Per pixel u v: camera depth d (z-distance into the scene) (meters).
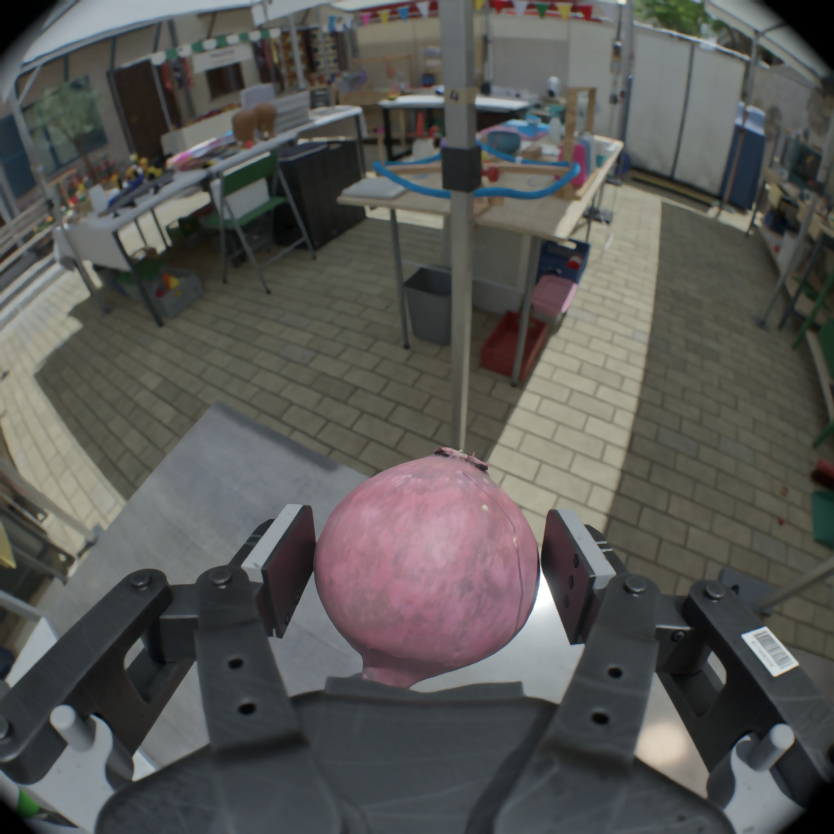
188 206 3.794
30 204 3.443
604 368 1.641
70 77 2.781
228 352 1.900
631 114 3.033
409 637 0.092
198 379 1.791
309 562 0.114
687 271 2.171
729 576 0.978
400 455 1.436
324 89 4.175
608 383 1.581
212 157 2.021
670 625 0.063
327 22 6.000
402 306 1.598
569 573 0.091
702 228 2.676
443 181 0.600
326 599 0.104
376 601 0.093
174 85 4.434
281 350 1.860
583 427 1.456
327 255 2.441
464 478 0.114
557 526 0.104
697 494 1.218
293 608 0.098
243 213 1.971
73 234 1.884
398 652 0.095
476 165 0.573
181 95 4.659
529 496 1.295
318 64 6.380
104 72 3.213
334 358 1.795
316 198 2.258
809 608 0.849
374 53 3.791
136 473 1.465
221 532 0.395
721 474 1.253
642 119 3.000
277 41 5.224
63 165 3.656
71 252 2.167
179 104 4.759
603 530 1.189
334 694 0.051
